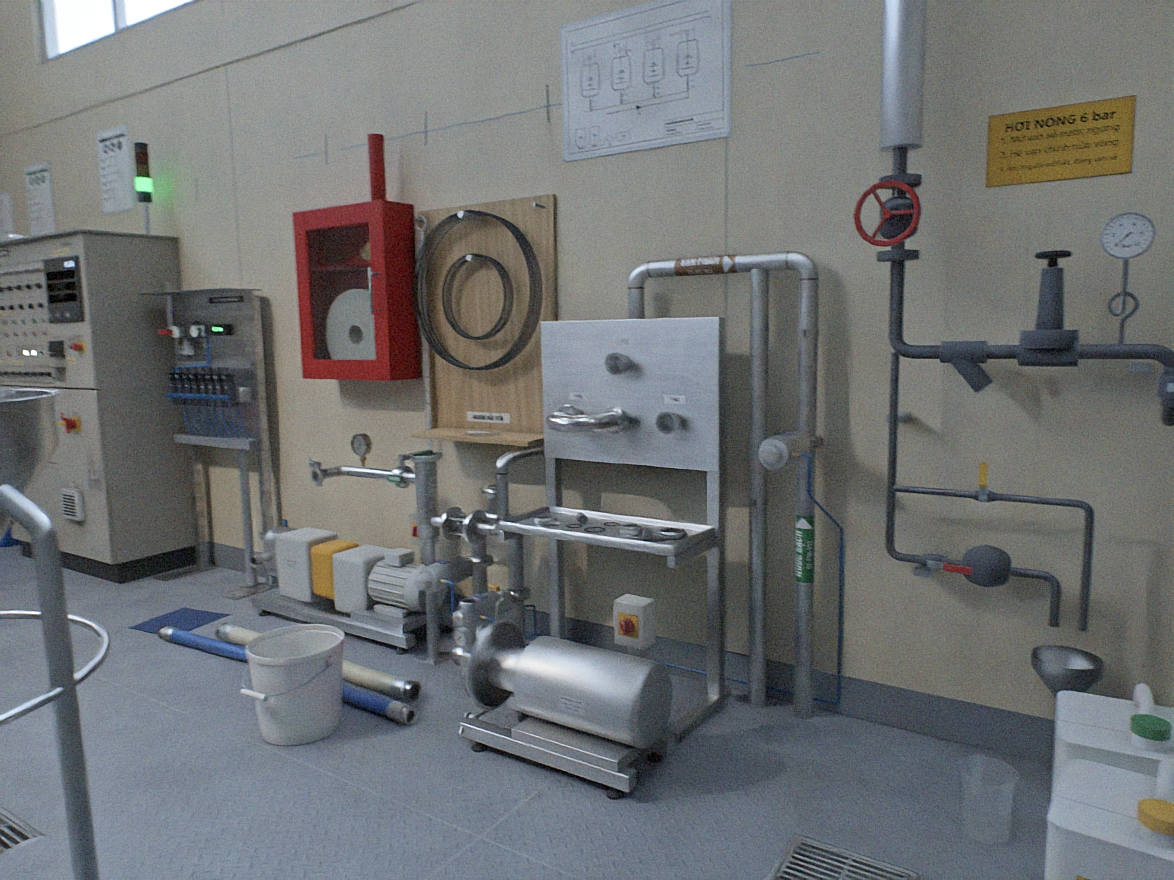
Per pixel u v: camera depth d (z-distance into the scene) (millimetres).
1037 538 2056
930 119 2082
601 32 2560
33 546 967
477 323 2953
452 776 2093
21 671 2812
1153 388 1890
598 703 1991
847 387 2272
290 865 1753
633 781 1967
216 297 3668
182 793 2039
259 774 2120
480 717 2412
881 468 2247
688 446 2404
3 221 4883
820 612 2389
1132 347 1801
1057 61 1920
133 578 3847
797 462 2160
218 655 2921
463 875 1710
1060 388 1992
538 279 2738
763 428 2336
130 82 3994
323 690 2280
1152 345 1784
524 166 2783
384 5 3038
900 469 2219
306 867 1745
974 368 1973
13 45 4589
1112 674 2000
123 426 3762
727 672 2572
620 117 2557
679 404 2404
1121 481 1945
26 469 1002
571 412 2533
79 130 4310
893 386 2089
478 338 2880
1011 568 1990
